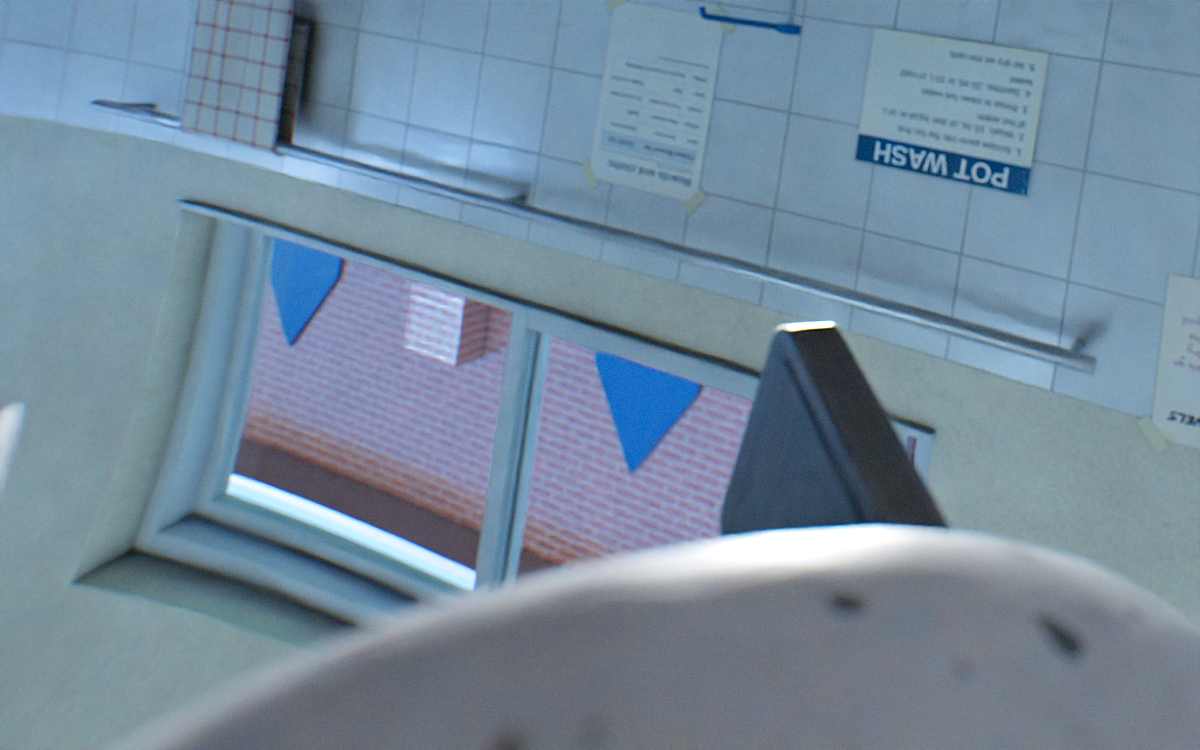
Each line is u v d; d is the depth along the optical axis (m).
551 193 1.459
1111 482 1.138
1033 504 1.172
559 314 1.439
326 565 1.750
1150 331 1.124
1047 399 1.168
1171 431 1.112
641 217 1.397
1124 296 1.135
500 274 1.493
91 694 1.752
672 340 1.372
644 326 1.391
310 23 1.661
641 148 1.398
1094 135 1.151
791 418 0.058
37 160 1.897
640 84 1.401
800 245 1.299
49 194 1.884
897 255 1.245
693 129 1.365
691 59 1.369
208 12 1.638
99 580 1.792
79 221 1.857
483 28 1.516
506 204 1.402
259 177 1.700
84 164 1.859
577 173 1.442
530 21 1.481
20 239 1.900
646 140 1.395
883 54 1.253
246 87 1.599
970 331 1.132
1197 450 1.102
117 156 1.832
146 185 1.804
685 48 1.373
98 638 1.762
